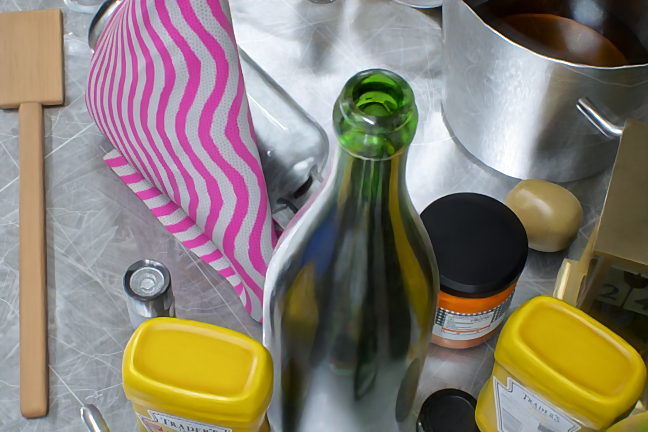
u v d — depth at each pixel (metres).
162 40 0.677
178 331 0.600
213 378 0.588
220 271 0.777
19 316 0.753
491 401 0.663
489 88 0.746
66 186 0.808
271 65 0.863
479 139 0.803
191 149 0.706
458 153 0.831
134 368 0.589
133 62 0.707
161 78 0.692
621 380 0.595
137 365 0.590
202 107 0.689
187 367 0.591
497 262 0.699
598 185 0.822
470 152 0.826
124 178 0.809
